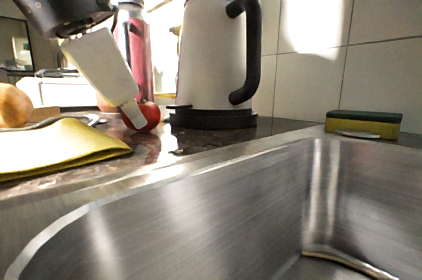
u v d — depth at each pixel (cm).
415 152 25.5
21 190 14.2
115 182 15.0
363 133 30.5
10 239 9.3
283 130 37.1
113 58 21.9
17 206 11.8
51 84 55.6
